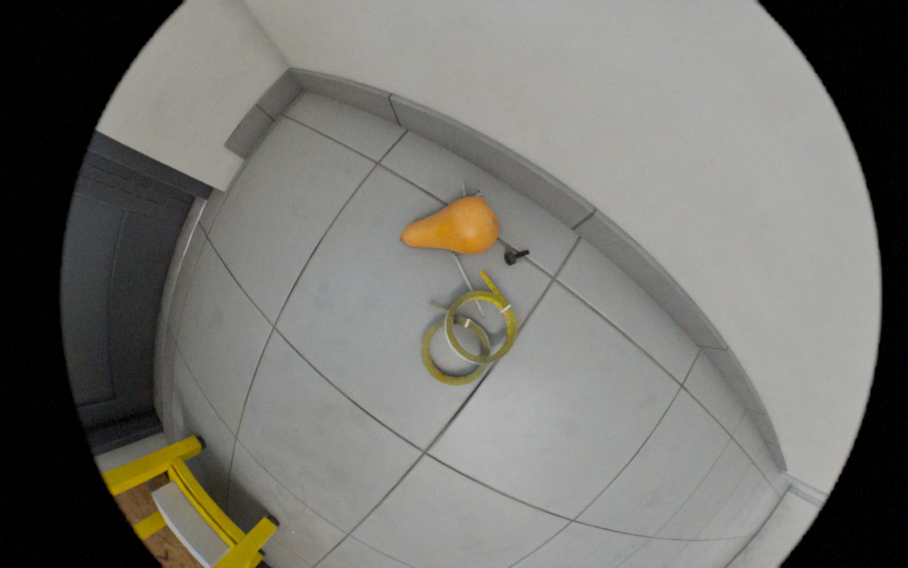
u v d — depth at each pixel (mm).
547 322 319
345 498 311
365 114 333
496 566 303
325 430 316
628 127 134
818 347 71
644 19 51
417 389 317
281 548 303
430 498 311
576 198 253
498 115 213
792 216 63
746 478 293
